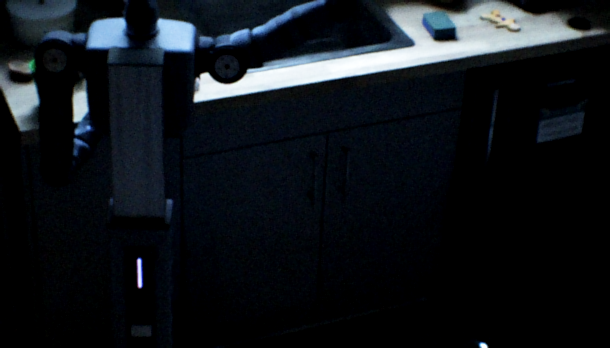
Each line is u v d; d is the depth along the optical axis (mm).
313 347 3922
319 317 3986
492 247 3958
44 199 3307
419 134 3666
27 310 3573
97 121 2913
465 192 3794
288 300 3809
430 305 4107
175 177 3426
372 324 4019
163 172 2882
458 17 3714
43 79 2909
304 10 2894
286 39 2899
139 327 3095
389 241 3839
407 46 3555
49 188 3296
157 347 3133
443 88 3611
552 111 3756
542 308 4119
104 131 2928
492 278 4030
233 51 2899
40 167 3027
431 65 3501
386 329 4003
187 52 2831
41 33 3439
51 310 3500
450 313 4079
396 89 3551
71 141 2995
